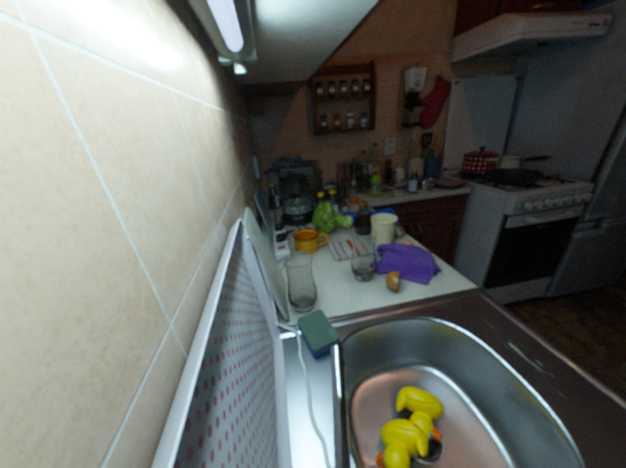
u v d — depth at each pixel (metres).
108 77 0.130
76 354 0.086
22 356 0.069
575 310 1.585
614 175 1.250
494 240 1.382
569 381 0.407
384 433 0.451
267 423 0.319
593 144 1.275
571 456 0.329
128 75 0.150
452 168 1.723
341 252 0.855
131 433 0.106
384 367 0.602
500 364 0.453
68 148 0.096
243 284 0.369
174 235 0.180
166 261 0.161
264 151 1.525
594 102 1.247
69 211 0.092
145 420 0.116
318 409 0.400
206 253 0.247
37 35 0.090
